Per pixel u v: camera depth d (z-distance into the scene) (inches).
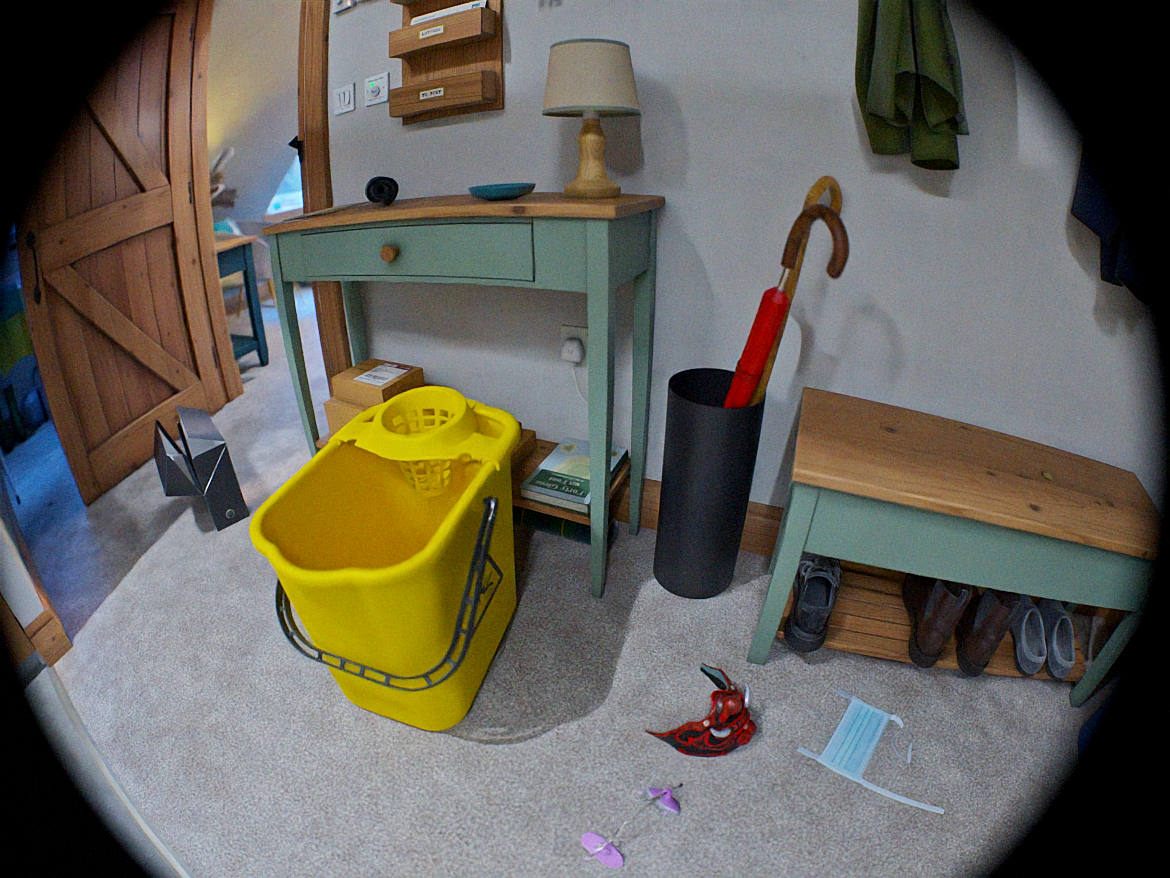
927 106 24.43
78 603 39.74
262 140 112.33
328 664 30.19
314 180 52.19
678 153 37.85
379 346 60.17
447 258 37.21
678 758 32.47
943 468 29.54
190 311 71.25
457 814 28.72
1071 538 22.59
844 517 30.88
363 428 37.68
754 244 38.91
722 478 39.79
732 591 46.62
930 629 32.42
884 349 37.86
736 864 24.69
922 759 28.46
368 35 41.67
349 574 25.03
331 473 36.09
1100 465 28.51
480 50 38.68
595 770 32.00
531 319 50.44
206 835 23.05
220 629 40.94
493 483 35.62
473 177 45.81
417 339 57.29
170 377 69.72
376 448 34.91
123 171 50.24
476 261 36.38
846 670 37.41
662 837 27.14
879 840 23.73
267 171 127.34
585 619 44.52
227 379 83.61
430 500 44.94
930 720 31.30
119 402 60.78
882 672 36.53
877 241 34.33
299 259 43.56
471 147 44.38
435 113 43.42
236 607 43.66
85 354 52.77
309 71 45.36
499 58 38.55
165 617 40.99
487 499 32.25
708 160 37.17
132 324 60.09
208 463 50.60
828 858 23.64
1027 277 28.96
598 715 36.08
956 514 26.39
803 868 23.44
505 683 38.70
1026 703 29.36
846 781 28.63
